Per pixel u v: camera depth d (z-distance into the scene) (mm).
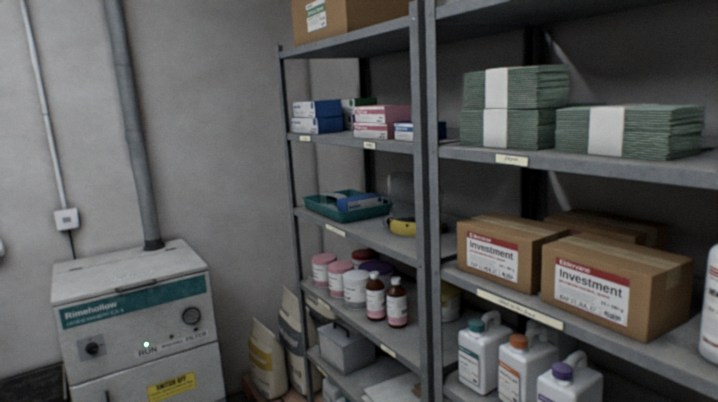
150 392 1971
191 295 2003
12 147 2051
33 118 2074
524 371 1183
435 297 1324
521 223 1206
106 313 1837
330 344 2117
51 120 2110
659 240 1119
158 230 2295
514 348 1215
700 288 1082
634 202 1258
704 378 762
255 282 2761
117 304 1853
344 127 1973
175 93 2365
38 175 2117
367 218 1855
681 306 911
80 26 2112
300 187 2818
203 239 2558
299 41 1901
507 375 1231
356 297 1867
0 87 1997
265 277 2790
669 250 1202
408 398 1838
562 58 1365
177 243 2372
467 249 1240
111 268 2058
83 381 1832
